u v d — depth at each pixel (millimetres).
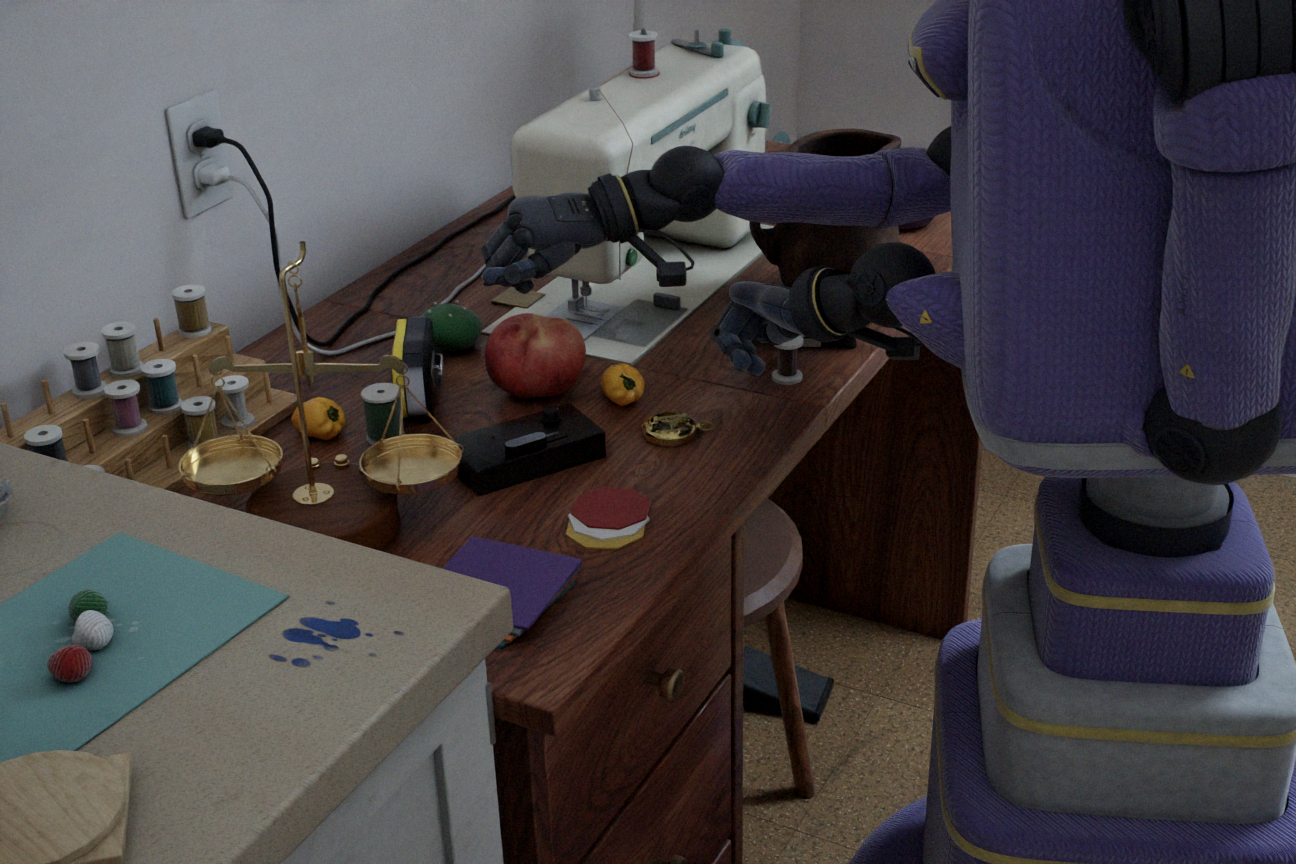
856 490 2399
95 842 809
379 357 1673
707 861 1621
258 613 1000
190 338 1556
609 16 2287
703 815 1583
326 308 1782
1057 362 1169
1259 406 1122
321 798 880
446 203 2020
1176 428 1143
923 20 1273
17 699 931
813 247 1692
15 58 1388
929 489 2339
